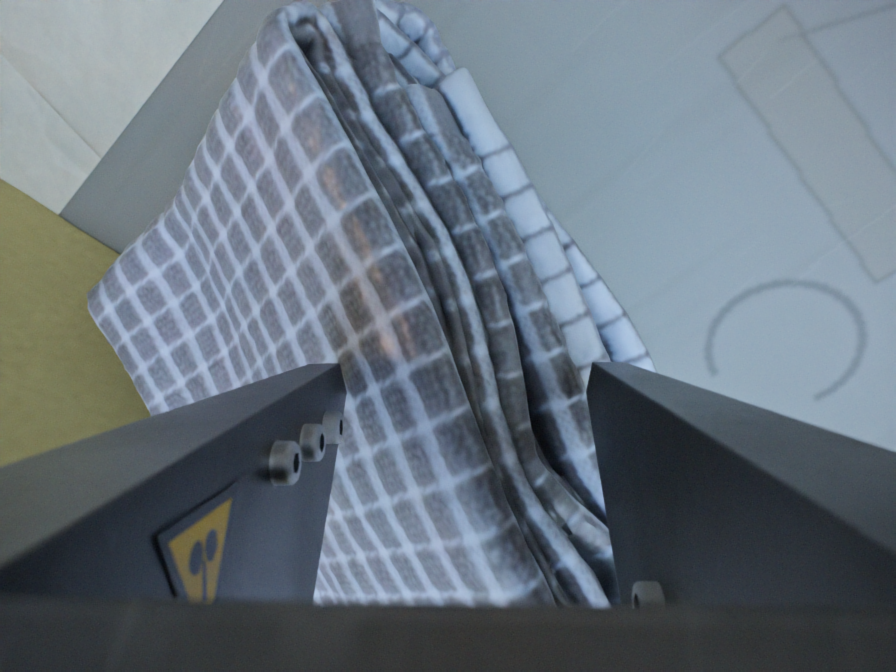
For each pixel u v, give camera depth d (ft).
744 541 0.187
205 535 0.208
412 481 0.410
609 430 0.368
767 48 0.712
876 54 0.692
